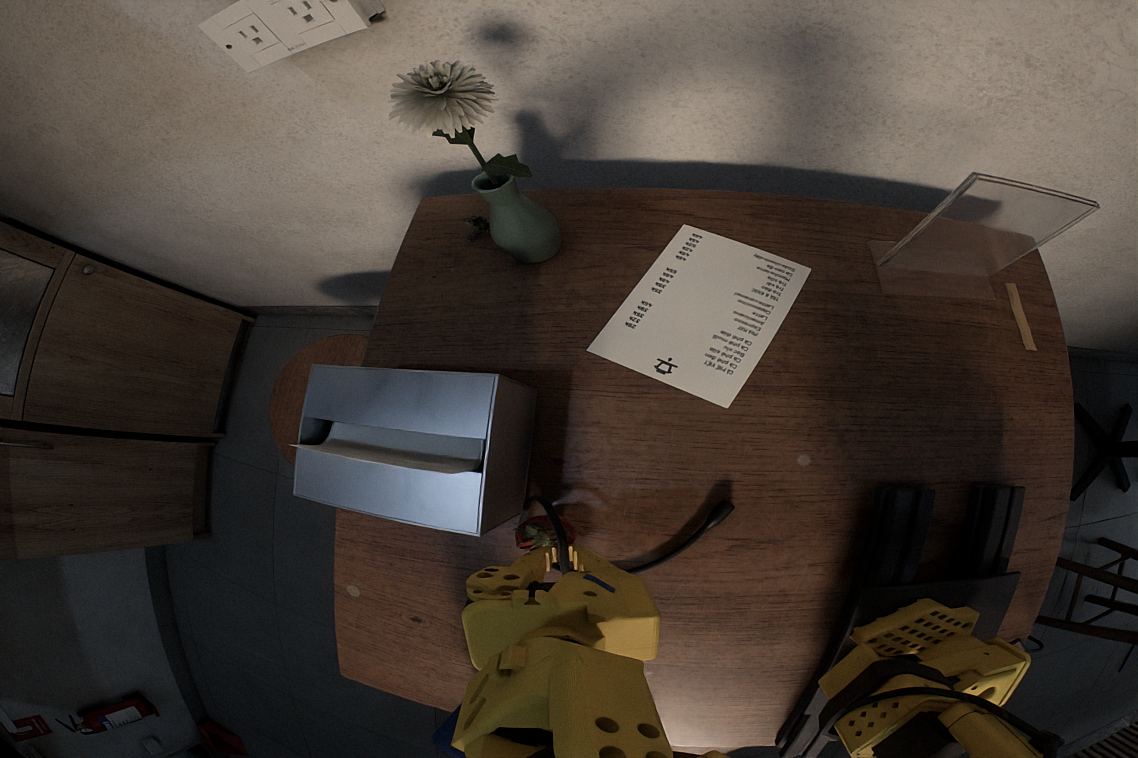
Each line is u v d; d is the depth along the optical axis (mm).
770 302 277
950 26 120
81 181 314
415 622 244
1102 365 709
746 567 226
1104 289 374
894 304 261
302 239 599
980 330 242
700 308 283
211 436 1041
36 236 429
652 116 296
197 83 207
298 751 663
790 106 254
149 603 849
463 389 215
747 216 301
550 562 186
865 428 241
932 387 239
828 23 157
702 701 192
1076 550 566
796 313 272
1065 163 194
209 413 1039
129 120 226
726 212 305
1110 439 601
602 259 308
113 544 630
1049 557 171
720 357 271
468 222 310
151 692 573
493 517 208
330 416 224
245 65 177
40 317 485
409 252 342
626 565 240
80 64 115
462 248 333
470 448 224
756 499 240
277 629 876
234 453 1089
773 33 179
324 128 313
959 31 121
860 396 248
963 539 196
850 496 229
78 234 497
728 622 214
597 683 65
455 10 179
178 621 923
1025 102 155
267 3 121
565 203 331
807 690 177
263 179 401
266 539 980
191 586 966
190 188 399
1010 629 156
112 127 227
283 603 905
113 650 560
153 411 834
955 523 205
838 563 215
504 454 225
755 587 220
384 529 271
